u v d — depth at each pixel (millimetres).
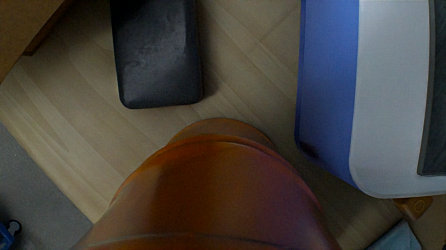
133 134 172
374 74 88
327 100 117
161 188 60
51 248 1207
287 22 159
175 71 138
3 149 1147
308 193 83
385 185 89
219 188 56
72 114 173
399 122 81
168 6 134
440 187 90
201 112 168
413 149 77
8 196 1182
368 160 91
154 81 140
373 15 86
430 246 175
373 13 86
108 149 175
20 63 170
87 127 173
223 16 160
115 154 175
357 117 94
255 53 162
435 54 71
